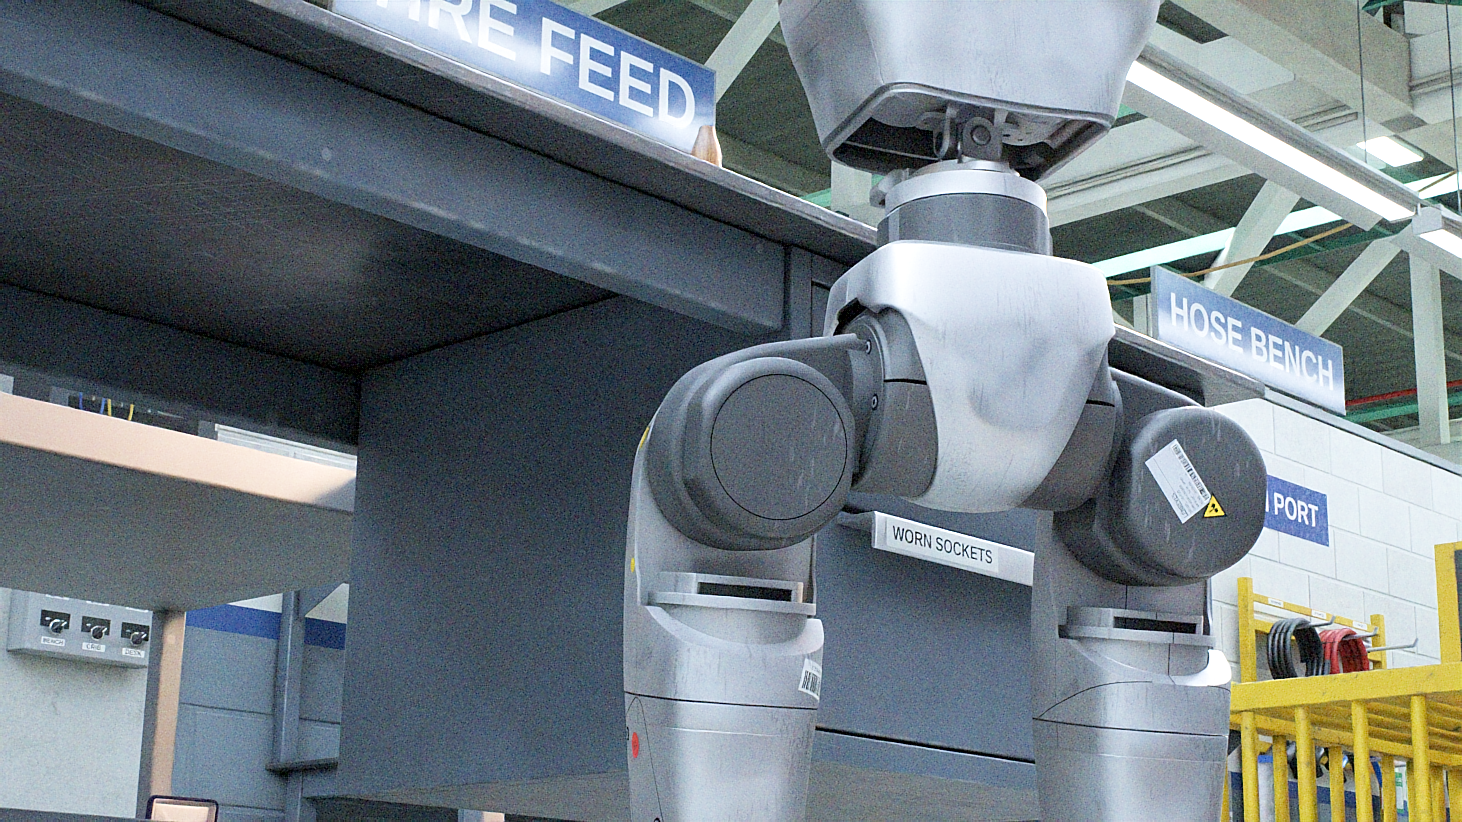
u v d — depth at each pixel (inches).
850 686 58.34
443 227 51.78
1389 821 190.62
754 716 42.97
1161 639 46.24
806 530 43.29
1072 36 46.25
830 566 58.51
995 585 63.55
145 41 45.95
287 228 59.16
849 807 69.01
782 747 43.13
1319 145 291.53
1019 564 62.27
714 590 45.44
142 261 62.00
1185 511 45.77
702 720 42.75
